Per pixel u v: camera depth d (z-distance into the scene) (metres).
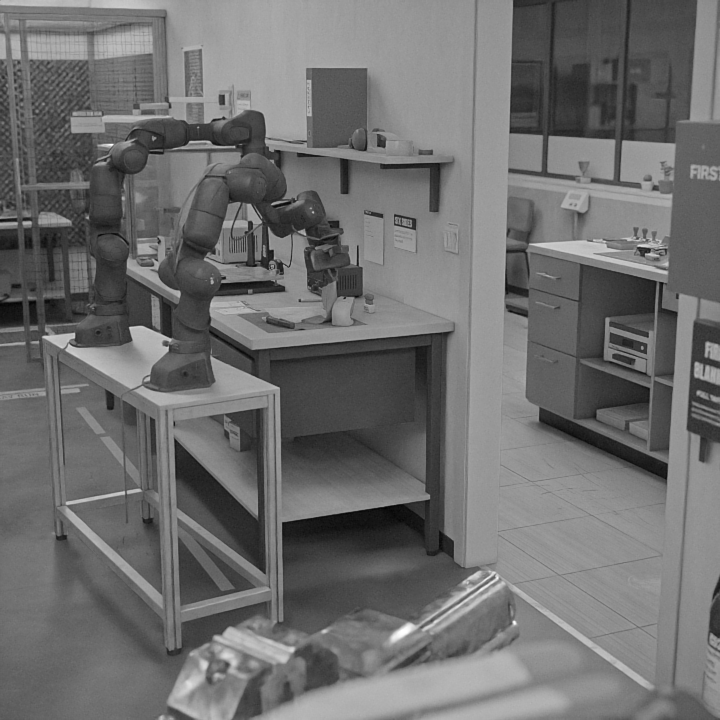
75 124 7.052
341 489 4.306
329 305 4.033
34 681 3.397
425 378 4.361
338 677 2.537
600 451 5.558
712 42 2.776
